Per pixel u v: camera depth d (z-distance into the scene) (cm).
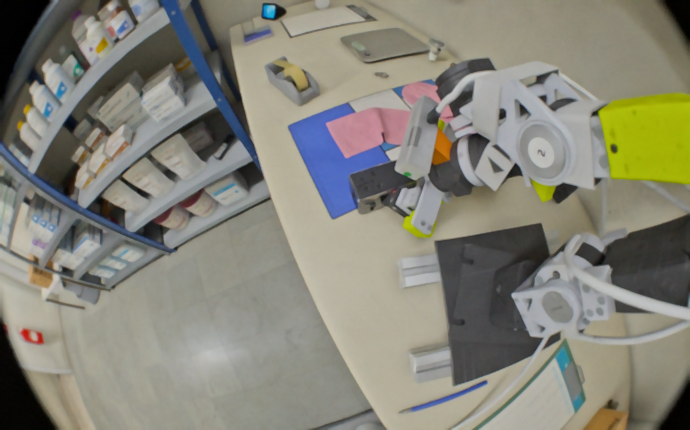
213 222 121.0
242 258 122.3
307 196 37.0
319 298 31.2
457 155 21.2
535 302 16.5
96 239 73.0
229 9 61.6
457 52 52.0
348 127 41.7
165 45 57.3
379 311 30.4
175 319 106.0
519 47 33.8
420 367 24.4
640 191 19.5
